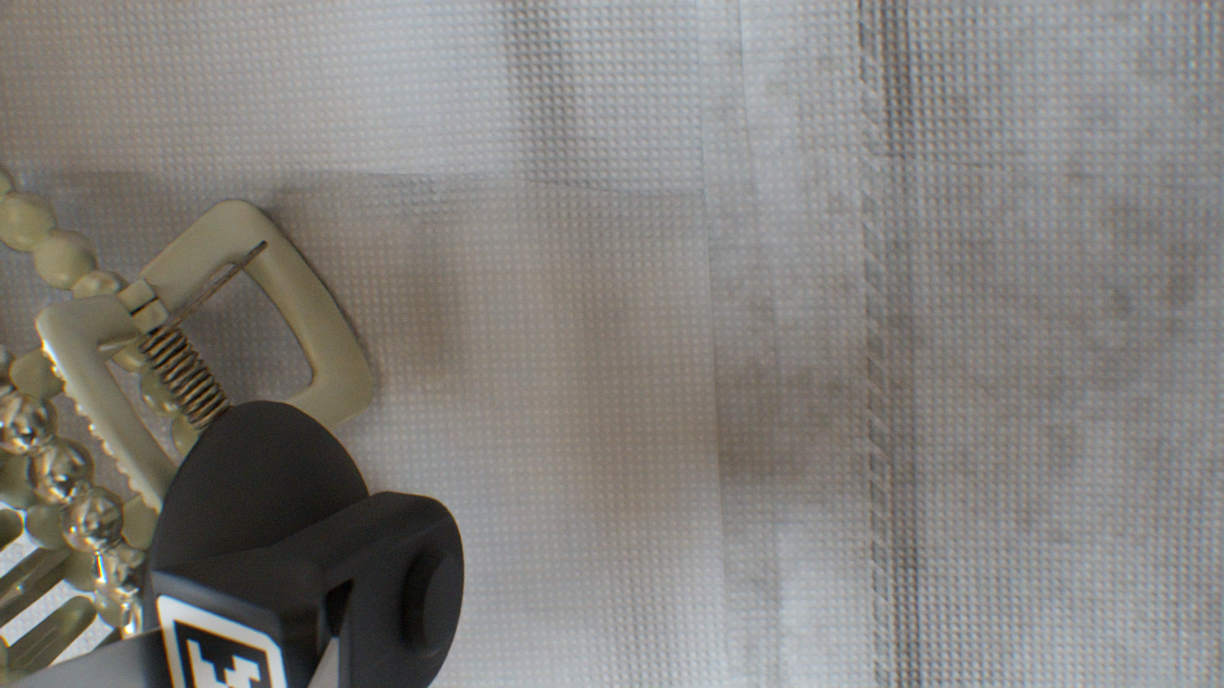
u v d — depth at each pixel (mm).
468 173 226
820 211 218
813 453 226
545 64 221
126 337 207
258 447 197
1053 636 228
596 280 227
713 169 218
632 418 232
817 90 213
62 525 209
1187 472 220
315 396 226
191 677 173
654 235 224
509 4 219
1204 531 221
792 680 235
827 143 215
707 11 213
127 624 211
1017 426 221
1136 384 218
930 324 219
